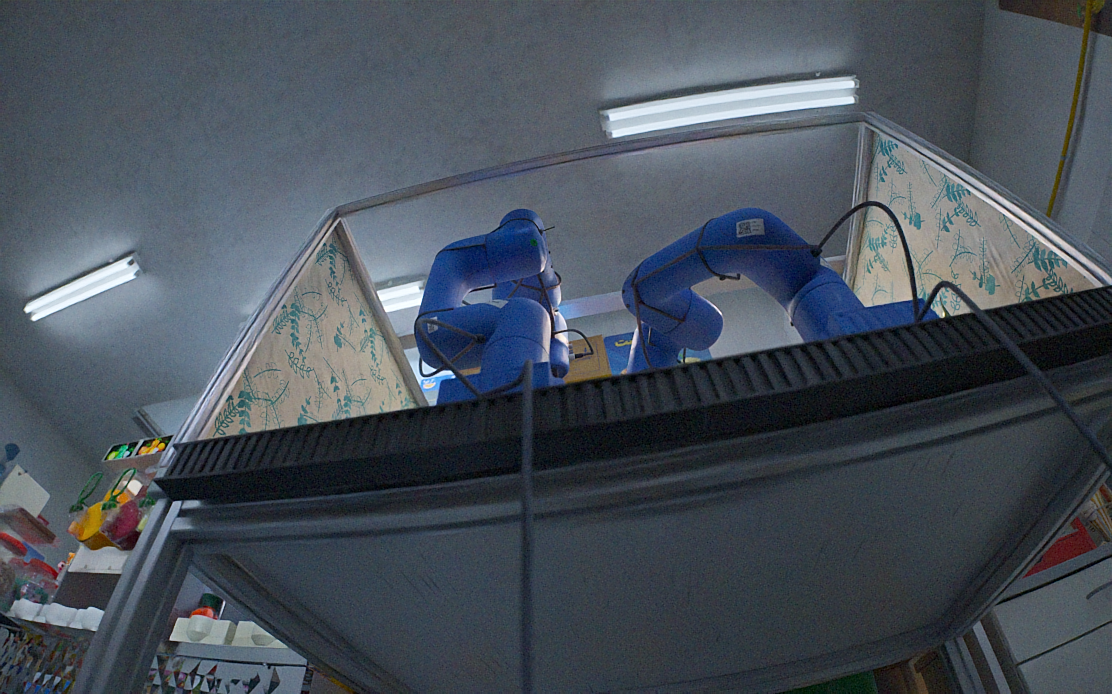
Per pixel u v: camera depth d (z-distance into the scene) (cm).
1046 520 45.3
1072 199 157.9
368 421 38.8
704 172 236.3
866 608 61.4
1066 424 38.1
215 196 236.8
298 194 239.5
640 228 255.8
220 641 95.2
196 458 39.4
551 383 46.9
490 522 37.0
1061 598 79.2
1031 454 40.8
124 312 279.9
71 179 221.6
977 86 197.2
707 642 64.1
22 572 140.6
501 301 64.3
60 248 247.7
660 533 44.9
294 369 72.4
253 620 50.6
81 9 167.8
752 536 46.1
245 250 257.8
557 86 211.4
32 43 172.2
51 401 331.3
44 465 332.3
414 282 269.0
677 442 36.0
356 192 240.6
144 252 254.3
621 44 199.4
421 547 46.0
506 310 62.6
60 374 312.8
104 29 176.1
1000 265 54.8
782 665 73.7
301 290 77.4
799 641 67.3
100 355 301.8
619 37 197.5
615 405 34.9
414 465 35.9
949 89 200.3
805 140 223.8
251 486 38.0
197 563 42.4
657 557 47.7
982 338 31.0
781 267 56.1
